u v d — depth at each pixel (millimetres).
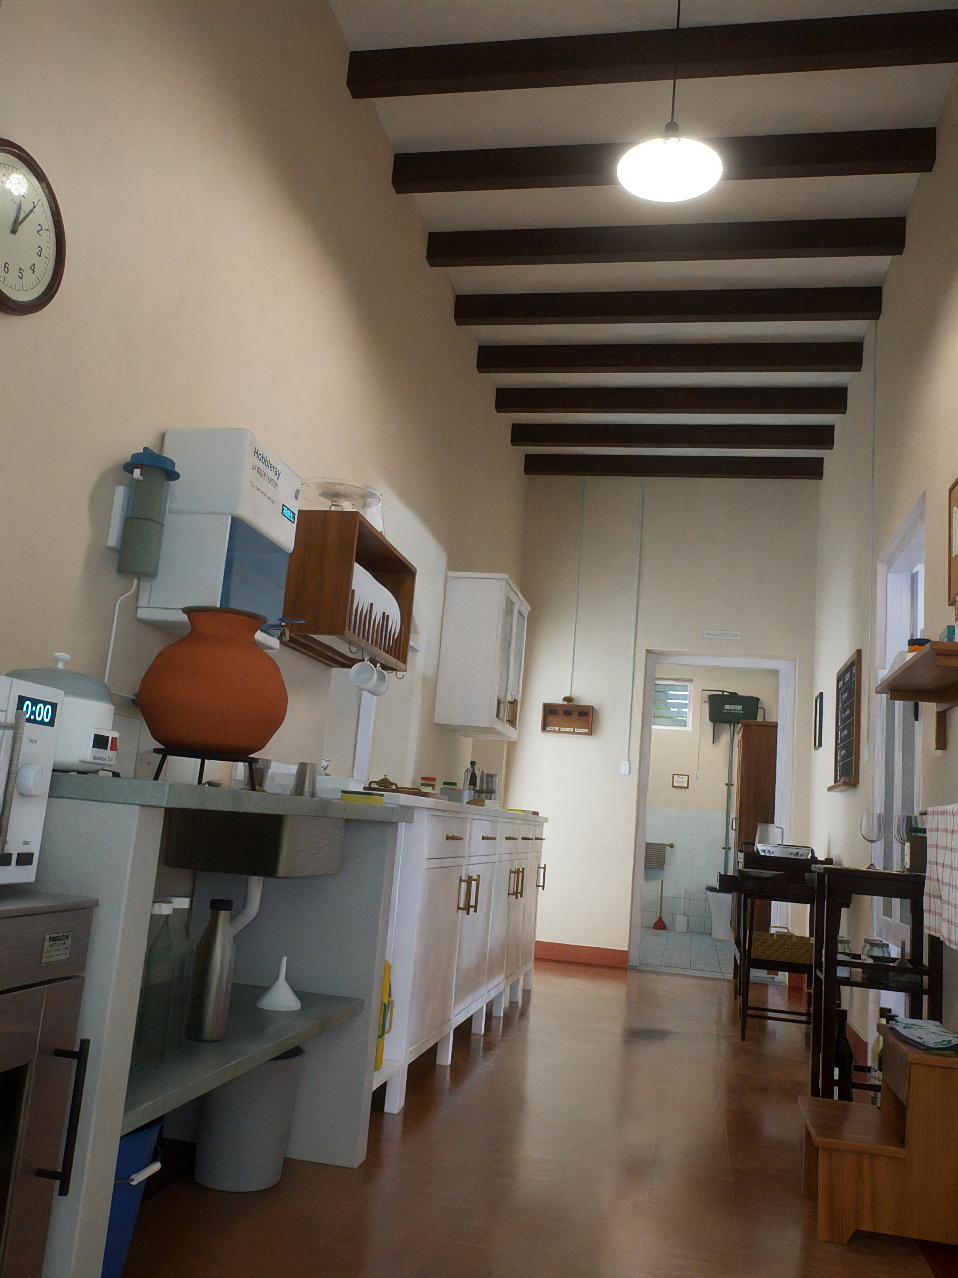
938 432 3446
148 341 2418
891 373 4425
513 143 4025
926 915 2922
